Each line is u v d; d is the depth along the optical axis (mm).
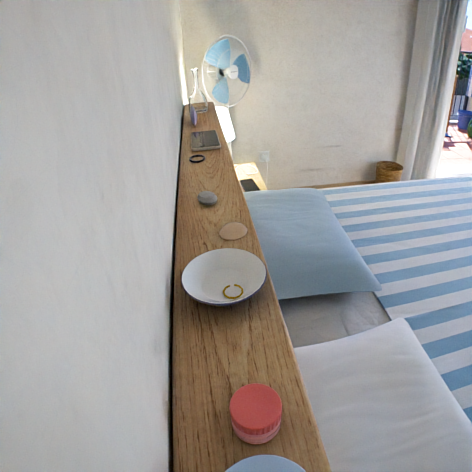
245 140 2363
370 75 2224
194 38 1952
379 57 2161
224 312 367
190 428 254
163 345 305
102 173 183
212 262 418
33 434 79
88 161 160
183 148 838
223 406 271
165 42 683
